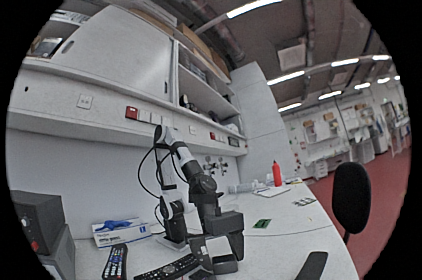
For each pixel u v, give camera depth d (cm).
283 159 130.4
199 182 31.7
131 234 32.9
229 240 24.6
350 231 19.9
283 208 49.3
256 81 157.6
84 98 25.9
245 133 160.4
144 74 48.6
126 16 37.1
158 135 42.6
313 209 34.6
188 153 40.1
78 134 29.9
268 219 42.7
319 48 177.3
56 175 21.4
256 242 28.7
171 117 62.0
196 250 20.4
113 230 28.4
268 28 165.2
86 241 21.5
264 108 149.4
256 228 38.3
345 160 301.1
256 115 155.4
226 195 121.2
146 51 51.0
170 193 41.0
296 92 424.5
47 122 14.9
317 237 18.0
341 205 35.2
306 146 431.8
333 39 122.7
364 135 236.8
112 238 26.4
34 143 12.8
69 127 23.6
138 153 59.6
